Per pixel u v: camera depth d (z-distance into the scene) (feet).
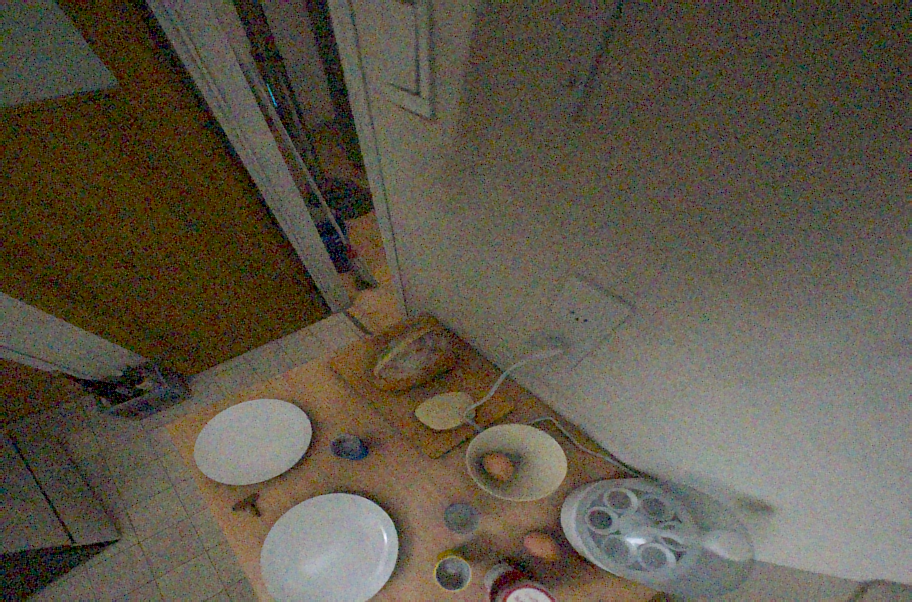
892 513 0.728
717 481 1.096
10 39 1.882
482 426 1.520
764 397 0.763
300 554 1.281
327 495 1.358
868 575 0.898
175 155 2.498
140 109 2.201
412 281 1.867
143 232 2.805
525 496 1.226
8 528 2.680
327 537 1.312
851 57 0.385
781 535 1.046
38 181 2.220
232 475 1.427
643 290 0.804
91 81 2.158
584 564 1.270
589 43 0.543
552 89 0.646
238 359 4.725
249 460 1.484
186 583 3.264
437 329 1.910
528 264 1.048
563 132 0.686
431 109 0.888
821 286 0.549
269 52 4.224
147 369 4.424
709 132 0.521
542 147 0.743
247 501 1.392
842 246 0.499
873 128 0.408
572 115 0.638
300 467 1.484
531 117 0.715
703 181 0.569
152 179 2.542
